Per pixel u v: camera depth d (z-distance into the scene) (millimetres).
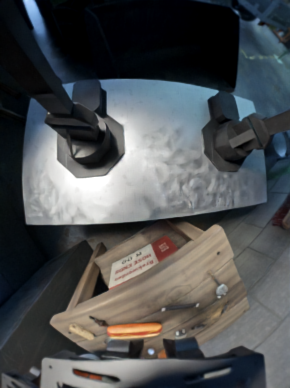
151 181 392
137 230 948
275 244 501
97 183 370
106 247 916
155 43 783
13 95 726
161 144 396
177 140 404
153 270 296
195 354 56
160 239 676
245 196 444
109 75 651
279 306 259
